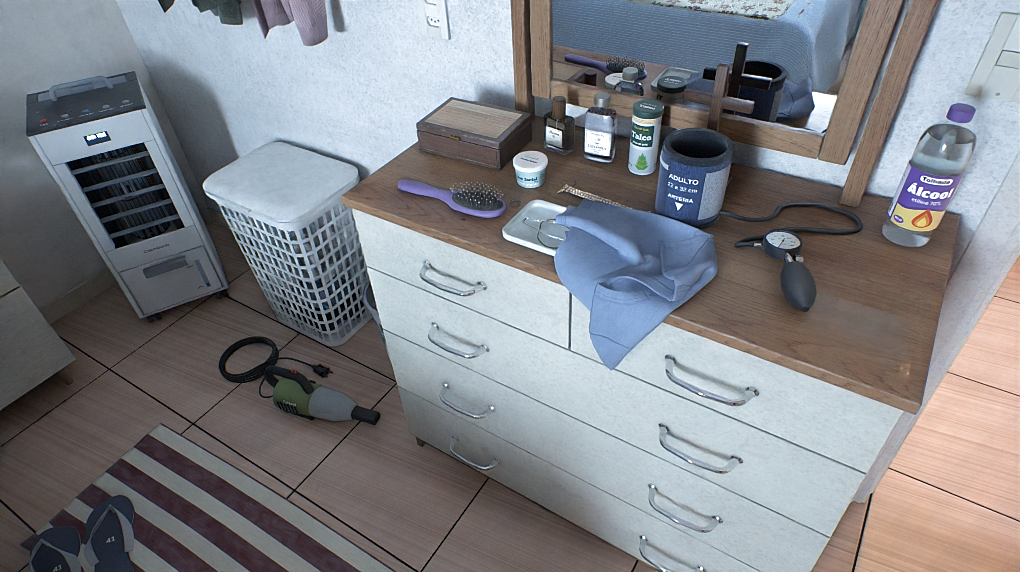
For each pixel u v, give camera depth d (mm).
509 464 1534
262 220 1799
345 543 1600
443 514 1655
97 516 1671
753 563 1222
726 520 1188
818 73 1034
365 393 1970
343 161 1970
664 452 1169
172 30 2056
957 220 1076
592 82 1268
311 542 1607
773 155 1213
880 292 957
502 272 1118
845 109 1036
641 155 1206
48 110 1830
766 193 1165
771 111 1110
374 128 1798
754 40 1057
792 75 1057
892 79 971
